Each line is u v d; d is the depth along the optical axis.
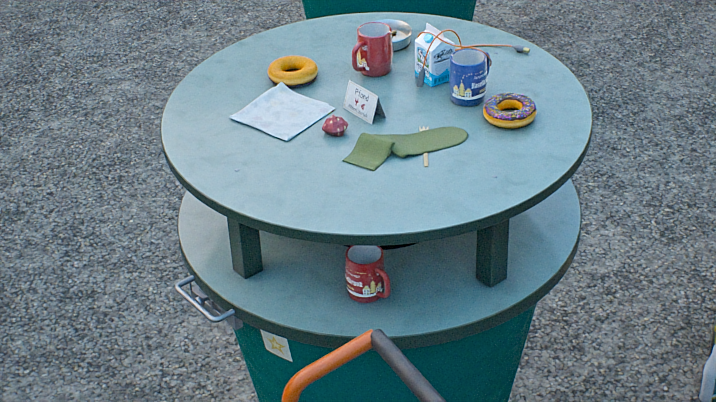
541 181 2.202
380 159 2.268
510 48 2.627
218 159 2.292
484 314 2.267
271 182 2.223
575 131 2.340
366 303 2.303
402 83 2.513
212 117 2.420
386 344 1.830
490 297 2.307
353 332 2.235
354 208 2.147
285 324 2.259
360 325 2.251
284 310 2.292
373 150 2.280
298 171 2.250
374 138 2.288
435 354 2.352
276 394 2.563
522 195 2.167
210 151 2.316
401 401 2.437
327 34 2.705
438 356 2.360
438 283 2.347
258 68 2.583
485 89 2.427
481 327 2.267
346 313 2.280
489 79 2.517
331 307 2.296
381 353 1.830
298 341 2.264
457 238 2.465
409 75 2.540
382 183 2.210
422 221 2.110
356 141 2.331
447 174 2.229
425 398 1.740
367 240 2.087
